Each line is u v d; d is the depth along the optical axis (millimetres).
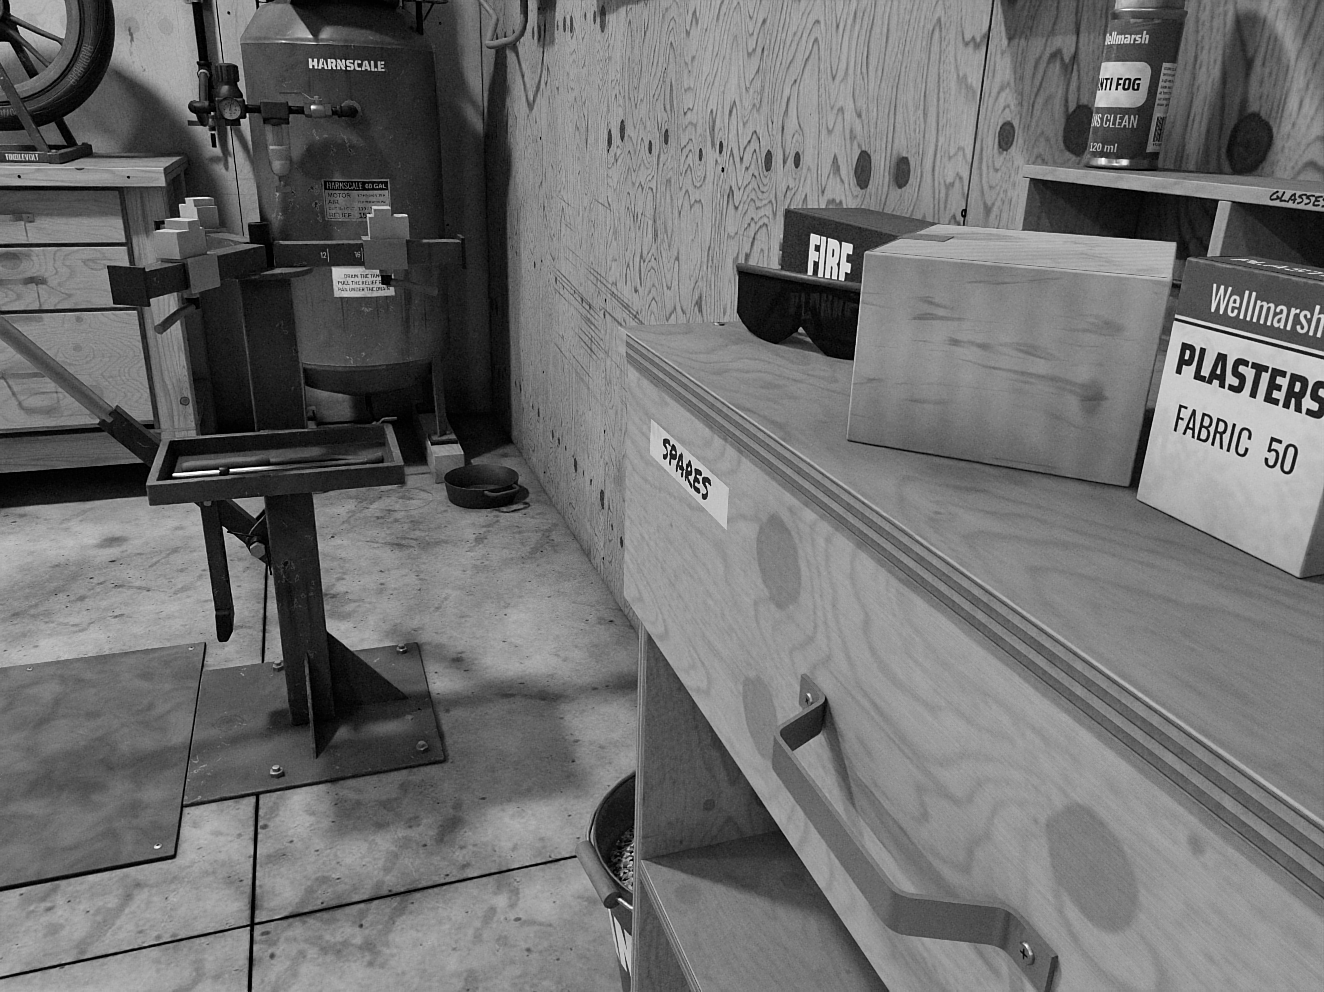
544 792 1663
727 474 535
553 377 2678
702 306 1622
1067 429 417
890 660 394
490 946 1358
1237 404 353
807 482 438
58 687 1895
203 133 3042
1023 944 325
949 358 429
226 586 1693
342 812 1602
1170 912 269
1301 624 306
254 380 1576
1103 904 293
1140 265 416
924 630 369
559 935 1379
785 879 817
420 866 1495
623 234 1983
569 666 2037
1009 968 339
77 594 2260
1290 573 339
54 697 1864
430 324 2926
